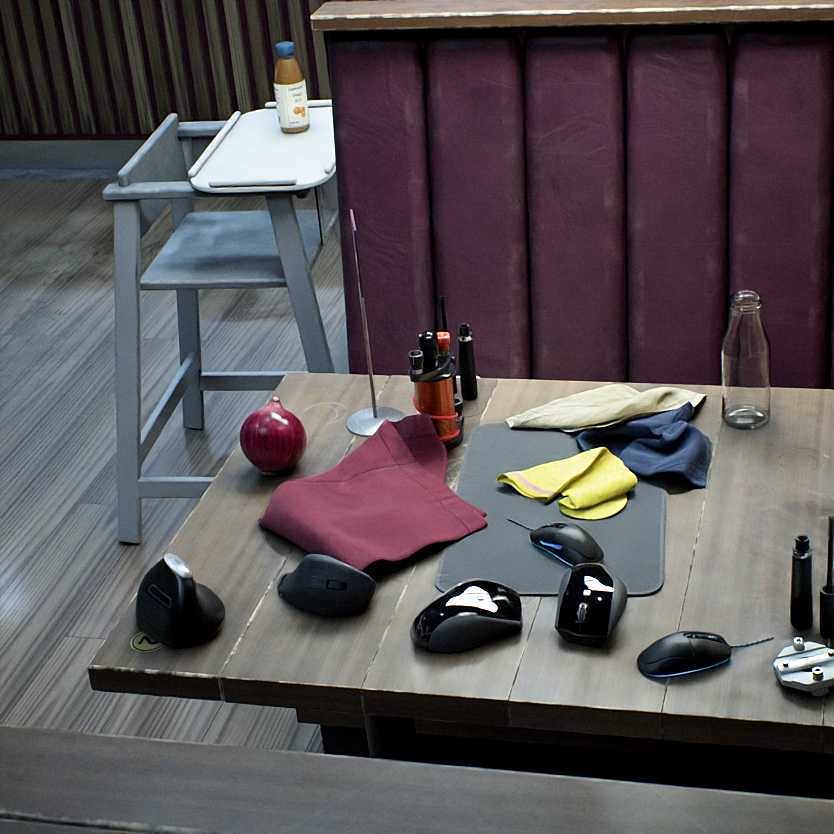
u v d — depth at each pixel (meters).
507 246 2.710
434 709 1.667
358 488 1.987
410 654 1.718
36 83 5.298
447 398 2.056
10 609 3.238
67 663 3.067
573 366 2.747
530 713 1.641
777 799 0.998
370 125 2.701
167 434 3.804
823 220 2.579
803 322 2.631
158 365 4.121
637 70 2.570
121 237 3.151
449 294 2.760
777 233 2.596
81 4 5.137
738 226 2.611
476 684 1.666
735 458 2.002
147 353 4.186
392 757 2.110
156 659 1.749
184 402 3.774
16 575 3.342
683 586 1.781
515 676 1.672
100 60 5.210
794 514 1.884
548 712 1.635
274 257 3.251
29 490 3.636
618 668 1.668
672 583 1.788
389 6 2.644
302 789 1.043
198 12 5.081
